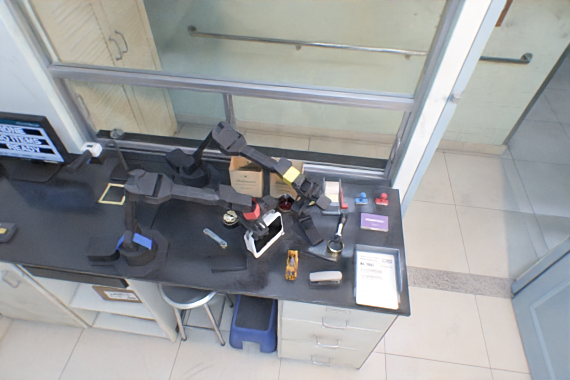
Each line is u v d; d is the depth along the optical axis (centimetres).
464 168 303.3
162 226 146.7
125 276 131.9
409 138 142.5
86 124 168.4
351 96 134.2
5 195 155.4
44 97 148.0
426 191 286.1
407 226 264.0
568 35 232.6
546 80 257.7
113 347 206.0
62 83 151.5
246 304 201.0
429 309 224.0
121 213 150.5
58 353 203.3
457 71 115.9
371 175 165.9
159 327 204.0
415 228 263.0
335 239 141.7
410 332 214.7
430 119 131.5
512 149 319.6
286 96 137.3
